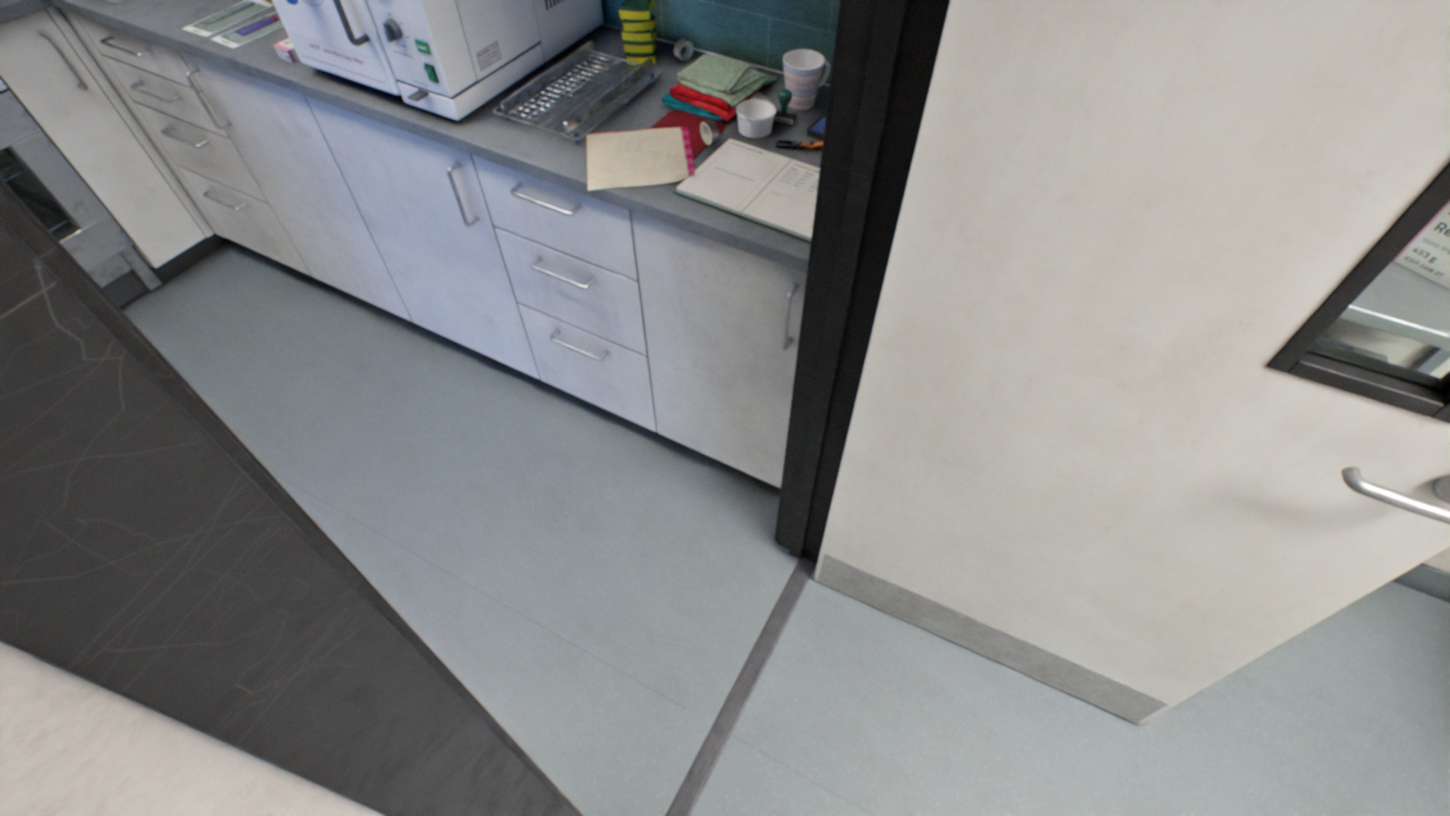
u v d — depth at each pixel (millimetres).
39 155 2059
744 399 1728
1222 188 768
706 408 1838
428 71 1458
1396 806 1580
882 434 1323
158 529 184
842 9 872
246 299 2514
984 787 1588
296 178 2014
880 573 1699
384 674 298
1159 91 729
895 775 1600
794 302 1412
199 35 1787
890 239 1070
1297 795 1590
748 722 1664
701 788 1574
